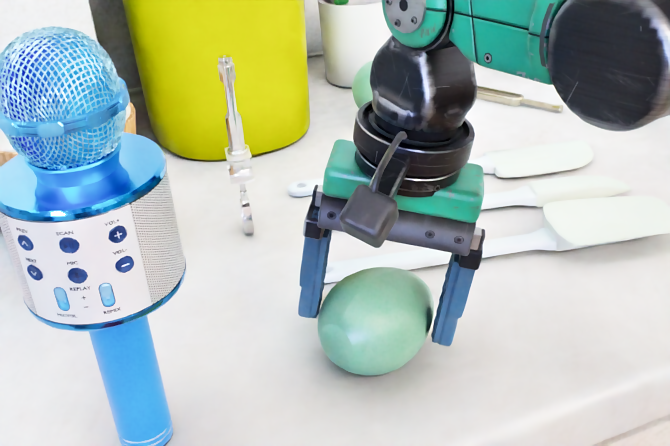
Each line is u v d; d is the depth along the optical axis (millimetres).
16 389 484
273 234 619
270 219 639
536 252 574
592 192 624
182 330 523
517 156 683
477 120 776
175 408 461
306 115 766
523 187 635
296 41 717
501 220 614
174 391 473
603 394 452
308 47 963
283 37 699
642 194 634
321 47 970
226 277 572
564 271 551
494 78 868
